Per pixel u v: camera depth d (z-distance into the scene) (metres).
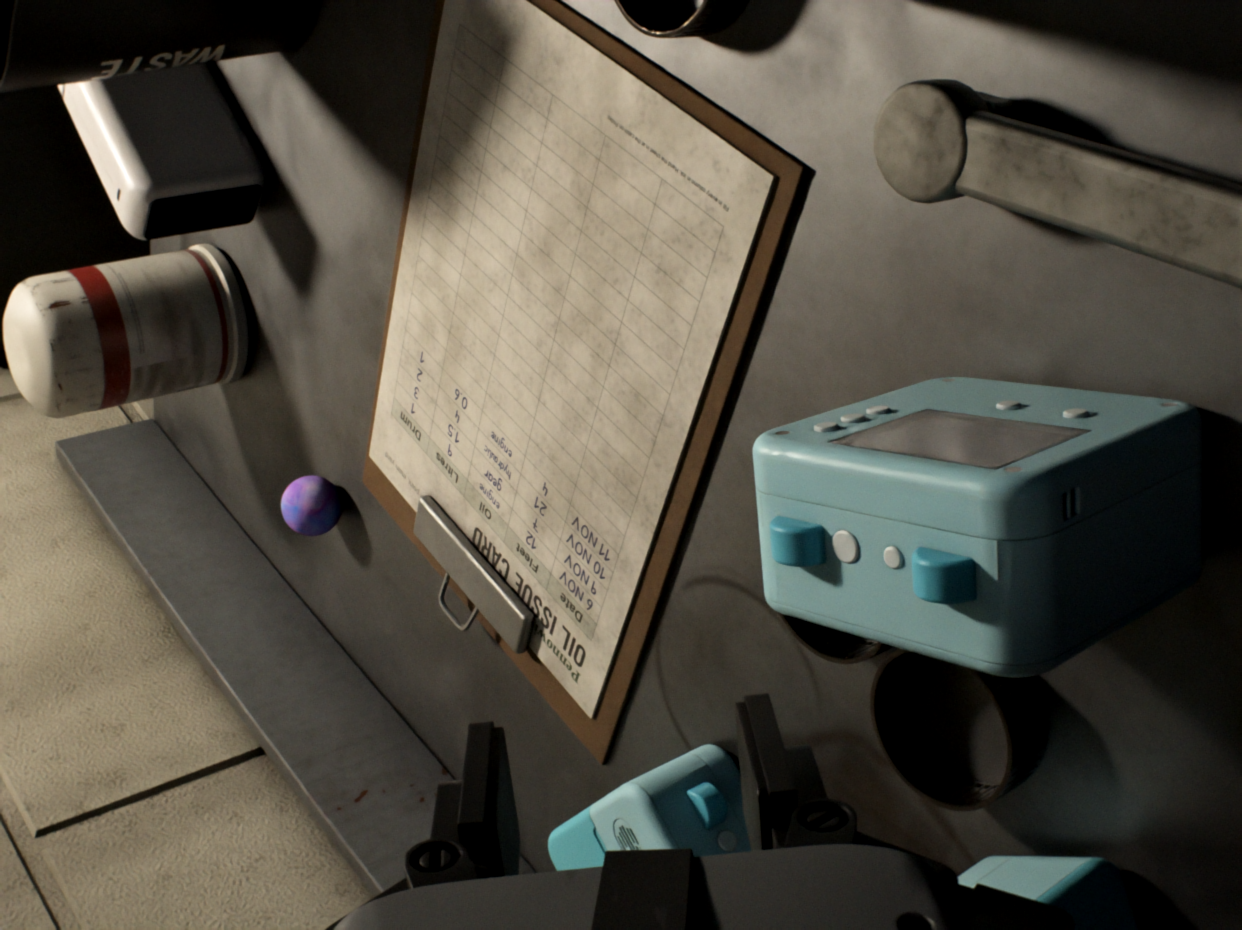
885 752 0.467
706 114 0.485
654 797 0.537
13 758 0.751
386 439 0.730
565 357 0.584
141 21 0.620
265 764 0.788
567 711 0.657
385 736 0.794
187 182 0.735
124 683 0.818
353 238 0.715
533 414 0.614
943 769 0.470
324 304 0.759
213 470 0.958
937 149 0.381
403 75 0.639
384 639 0.803
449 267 0.639
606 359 0.562
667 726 0.600
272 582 0.895
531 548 0.643
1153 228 0.336
